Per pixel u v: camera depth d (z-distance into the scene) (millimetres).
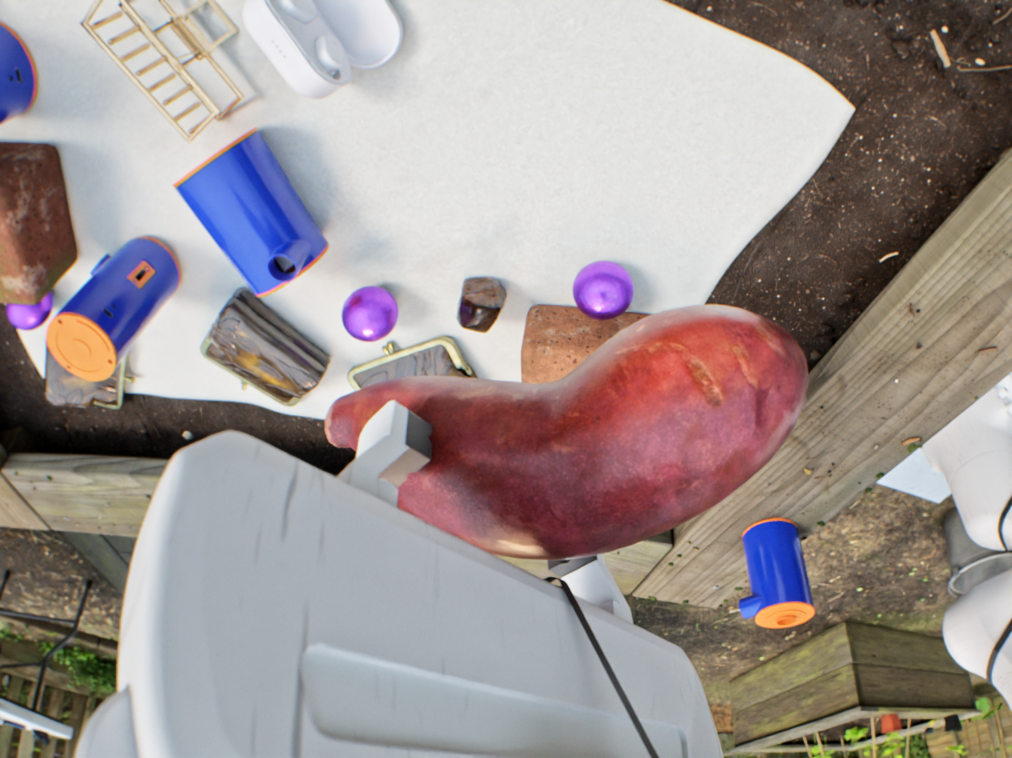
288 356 315
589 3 140
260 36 103
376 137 199
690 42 161
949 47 135
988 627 492
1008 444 504
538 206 260
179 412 372
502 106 194
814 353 374
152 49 98
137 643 55
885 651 2456
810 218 266
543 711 127
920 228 255
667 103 197
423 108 188
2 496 318
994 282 229
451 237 275
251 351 301
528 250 291
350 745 75
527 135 214
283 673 69
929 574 1950
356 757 75
